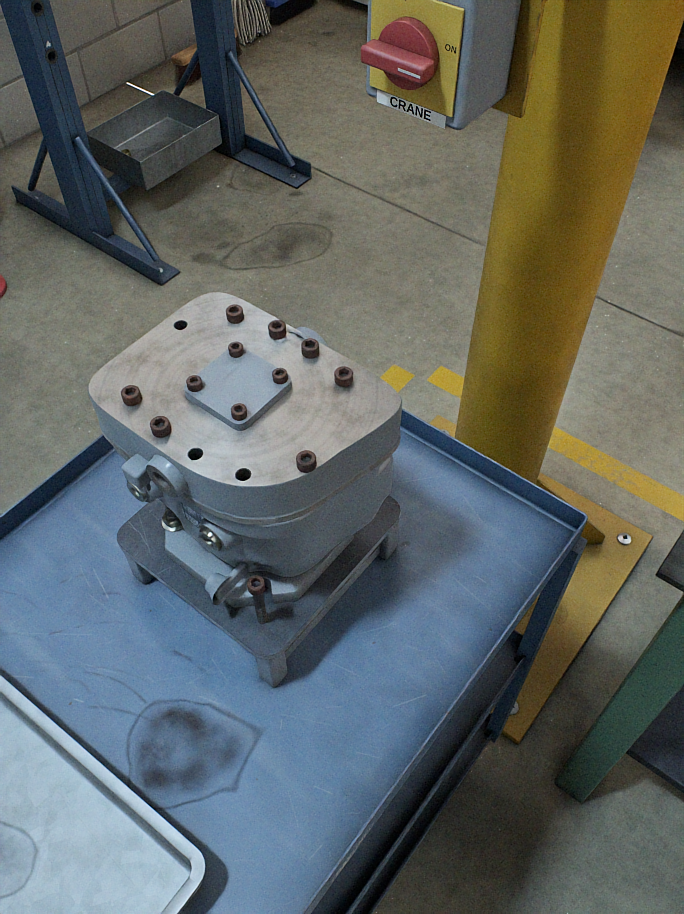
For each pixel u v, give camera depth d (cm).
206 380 68.3
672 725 140.9
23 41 206.4
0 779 77.0
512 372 123.7
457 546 92.8
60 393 216.5
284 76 319.5
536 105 92.5
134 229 237.8
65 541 93.6
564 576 97.4
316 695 82.1
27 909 70.3
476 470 99.1
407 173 277.9
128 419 66.9
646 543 183.8
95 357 224.7
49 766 77.7
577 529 90.1
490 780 154.2
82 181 237.6
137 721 80.6
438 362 222.3
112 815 74.9
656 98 92.2
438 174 277.4
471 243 254.1
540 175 97.8
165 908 66.1
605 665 168.1
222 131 278.3
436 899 141.9
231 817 75.0
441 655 84.6
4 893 71.0
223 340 72.5
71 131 226.0
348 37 339.1
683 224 259.1
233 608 79.1
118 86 315.5
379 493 76.5
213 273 246.3
